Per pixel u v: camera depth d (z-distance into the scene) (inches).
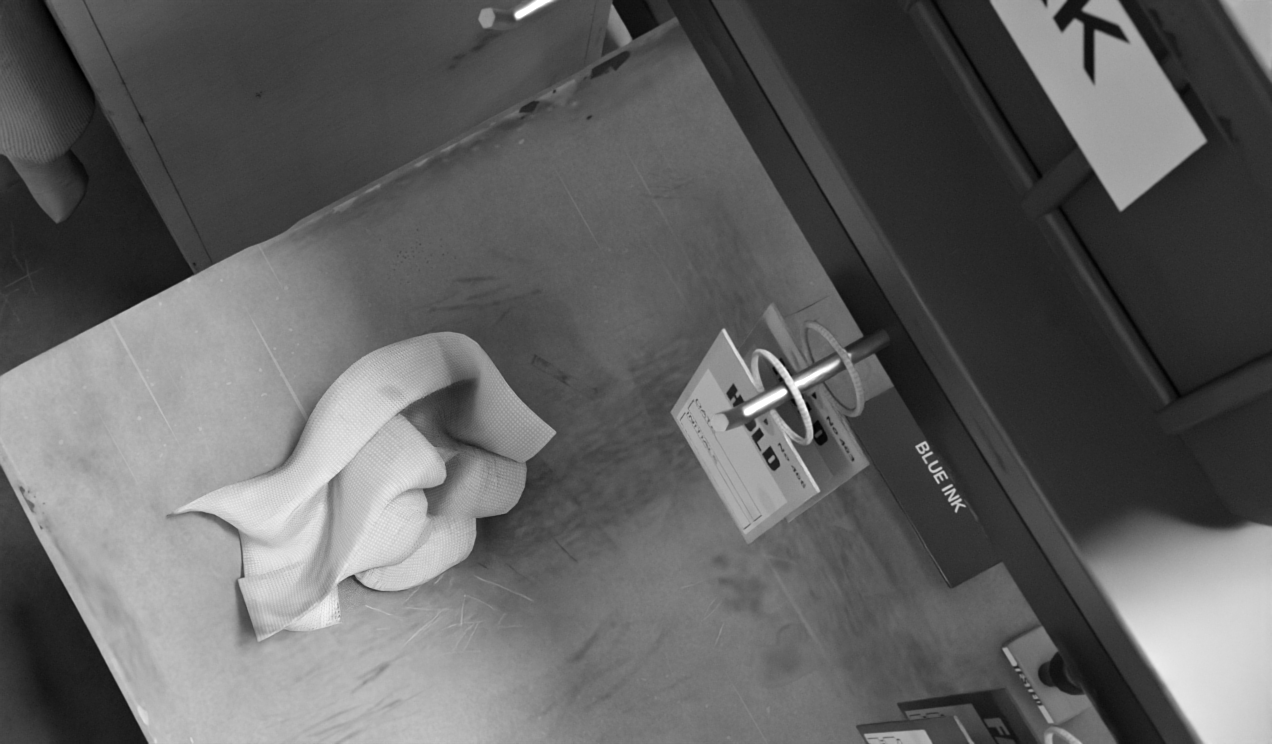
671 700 35.33
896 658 35.48
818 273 36.56
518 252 36.59
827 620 35.57
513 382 36.21
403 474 32.60
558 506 35.85
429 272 36.52
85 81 52.05
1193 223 14.92
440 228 36.65
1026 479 17.65
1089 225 16.48
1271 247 14.11
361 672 35.36
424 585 35.61
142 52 44.81
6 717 68.85
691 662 35.44
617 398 36.18
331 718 35.23
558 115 37.00
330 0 47.57
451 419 35.50
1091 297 16.73
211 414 36.07
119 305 71.14
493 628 35.50
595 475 35.94
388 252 36.57
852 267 19.05
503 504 34.94
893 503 35.91
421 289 36.47
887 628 35.56
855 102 18.11
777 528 35.83
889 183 18.00
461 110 60.60
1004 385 17.72
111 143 72.06
